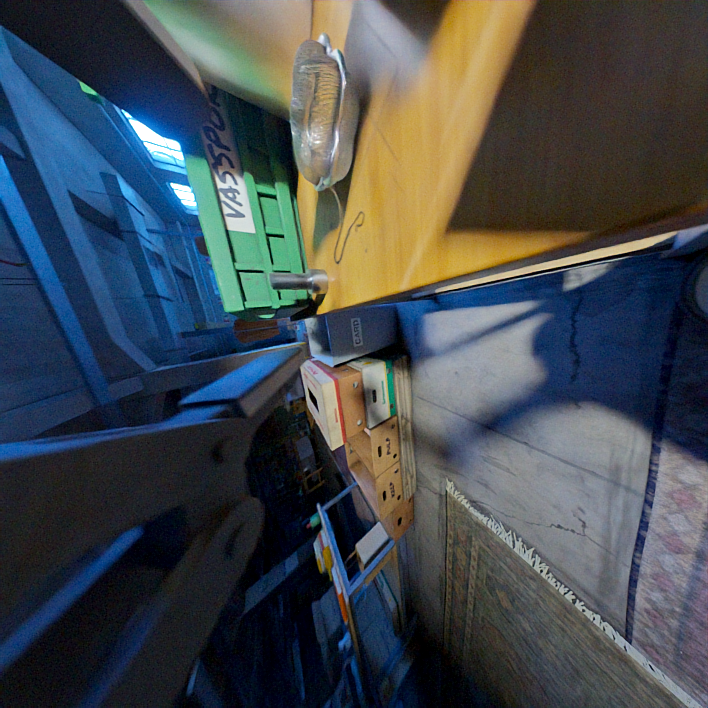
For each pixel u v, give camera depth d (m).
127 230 3.028
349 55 0.095
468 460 0.848
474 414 0.773
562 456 0.547
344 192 0.127
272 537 9.005
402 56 0.070
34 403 1.704
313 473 5.800
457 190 0.063
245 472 7.530
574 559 0.574
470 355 0.735
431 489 1.137
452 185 0.064
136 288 3.630
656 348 0.378
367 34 0.082
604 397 0.453
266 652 5.788
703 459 0.357
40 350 1.880
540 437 0.586
